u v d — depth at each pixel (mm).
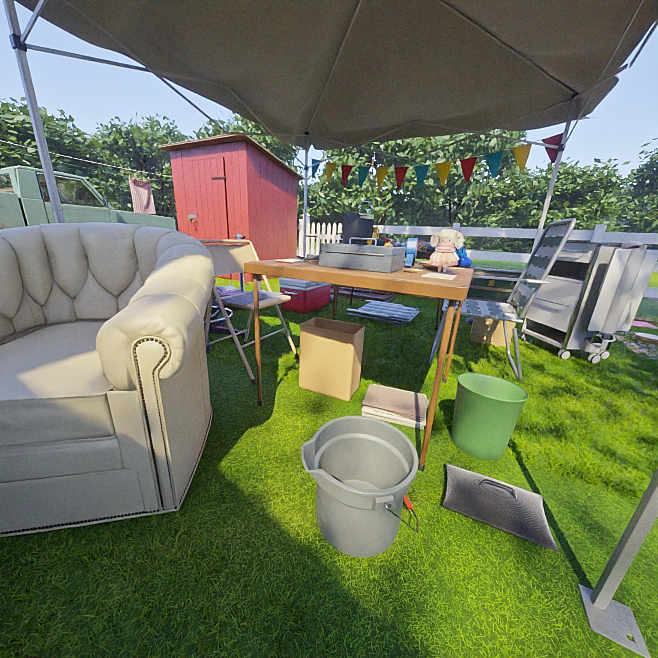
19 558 708
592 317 1960
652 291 3657
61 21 1408
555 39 1548
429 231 4735
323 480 718
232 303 1546
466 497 875
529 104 2219
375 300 3797
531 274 1828
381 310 3018
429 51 1921
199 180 4772
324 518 775
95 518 798
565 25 1435
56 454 720
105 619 601
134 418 729
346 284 974
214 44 1727
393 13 1768
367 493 652
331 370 1463
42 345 887
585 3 1301
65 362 793
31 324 1067
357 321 2860
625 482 1038
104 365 683
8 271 970
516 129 2395
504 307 1956
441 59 1960
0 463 698
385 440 911
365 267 1040
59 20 1402
